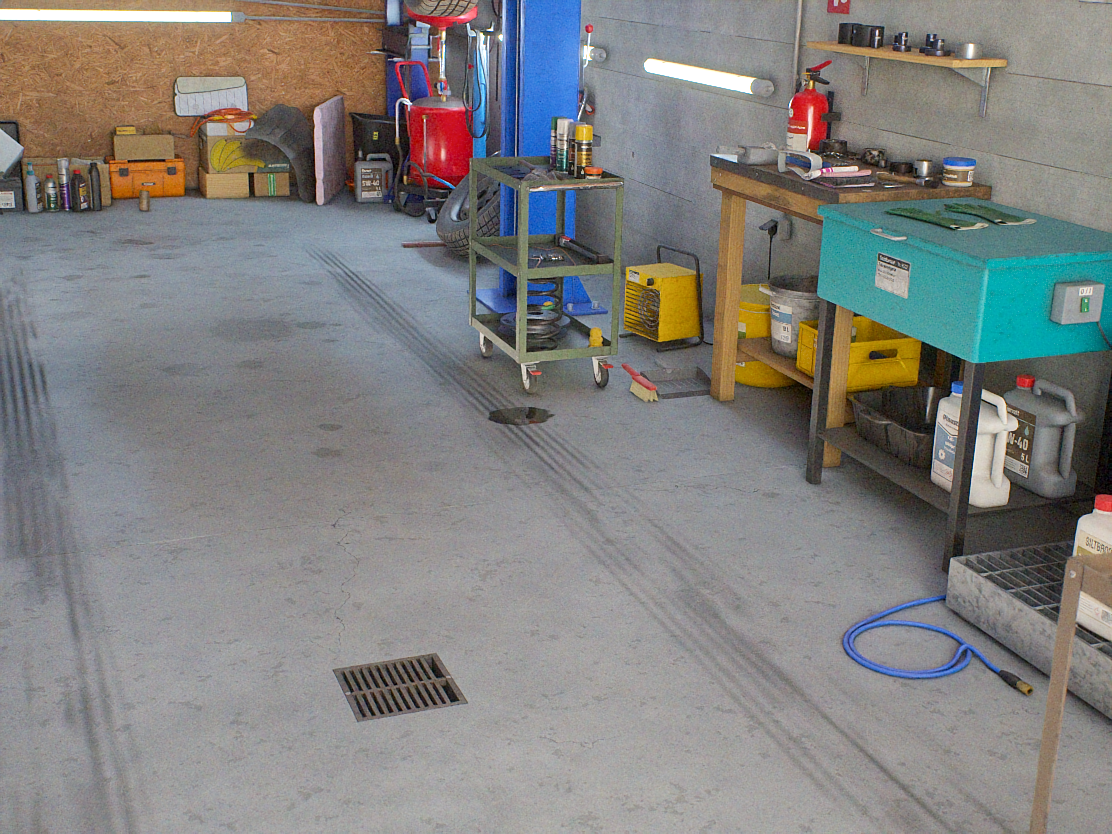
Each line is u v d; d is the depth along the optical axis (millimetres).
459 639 3474
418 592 3719
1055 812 2840
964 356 3728
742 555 3991
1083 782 2945
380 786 2867
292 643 3437
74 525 4093
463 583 3777
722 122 6201
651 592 3750
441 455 4712
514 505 4307
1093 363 4214
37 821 2737
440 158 8667
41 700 3163
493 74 8941
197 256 7538
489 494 4389
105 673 3282
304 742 3017
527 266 5200
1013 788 2916
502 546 4013
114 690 3210
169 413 5064
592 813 2794
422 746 3011
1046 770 2063
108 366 5594
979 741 3085
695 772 2941
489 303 6642
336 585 3749
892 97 5025
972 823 2796
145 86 9214
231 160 9154
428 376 5563
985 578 3523
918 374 5026
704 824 2769
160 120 9308
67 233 8024
